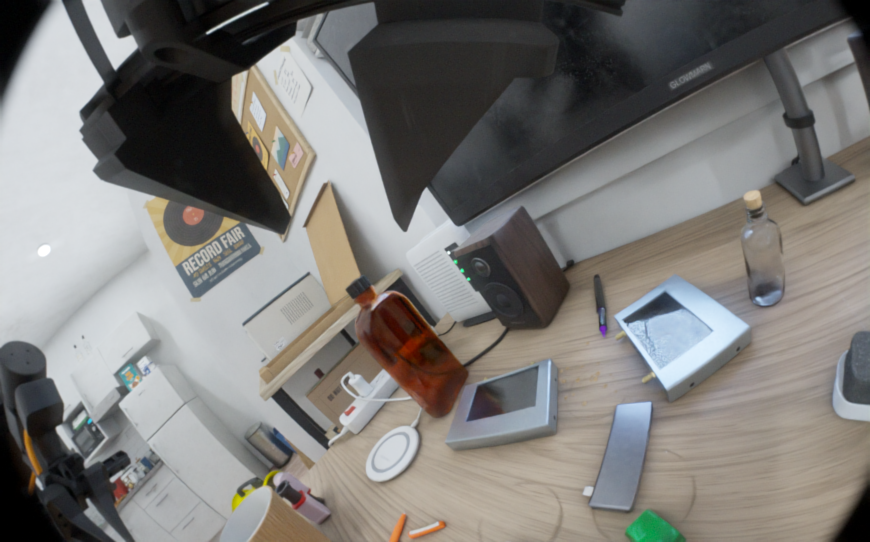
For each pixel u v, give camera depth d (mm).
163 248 907
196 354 2019
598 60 144
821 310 77
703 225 276
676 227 324
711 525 60
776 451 58
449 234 467
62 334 881
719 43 83
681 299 204
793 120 115
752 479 60
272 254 1300
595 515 121
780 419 69
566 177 405
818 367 61
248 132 897
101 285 1373
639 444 140
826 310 72
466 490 208
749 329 124
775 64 99
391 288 831
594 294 355
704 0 70
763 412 84
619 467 135
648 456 133
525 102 194
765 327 122
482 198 268
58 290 765
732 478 72
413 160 53
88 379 920
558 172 408
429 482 242
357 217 793
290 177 877
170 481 1060
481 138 233
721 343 137
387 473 277
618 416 173
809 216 121
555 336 340
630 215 384
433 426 332
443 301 560
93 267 1158
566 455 183
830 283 76
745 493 58
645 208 363
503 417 247
